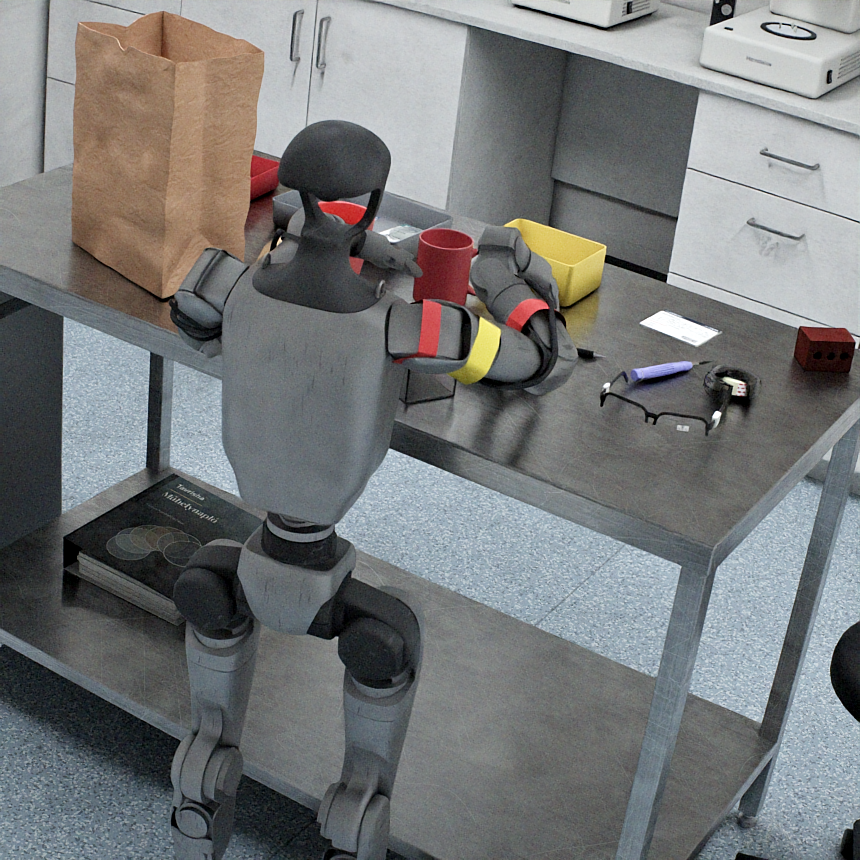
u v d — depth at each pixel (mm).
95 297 2454
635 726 2853
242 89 2405
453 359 1981
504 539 3728
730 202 3916
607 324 2560
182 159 2387
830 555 2686
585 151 4728
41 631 2905
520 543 3720
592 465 2168
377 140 1944
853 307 3841
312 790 2622
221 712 2368
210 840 2419
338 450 2026
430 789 2655
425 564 3606
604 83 4619
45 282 2486
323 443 2027
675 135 4561
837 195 3765
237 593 2194
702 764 2778
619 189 4714
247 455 2075
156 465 3418
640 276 2743
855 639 2496
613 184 4718
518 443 2199
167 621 2973
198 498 3228
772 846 2909
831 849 2913
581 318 2569
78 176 2546
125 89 2407
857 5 3965
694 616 2115
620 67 4575
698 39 4149
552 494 2127
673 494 2124
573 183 4786
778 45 3793
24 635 2888
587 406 2313
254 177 2828
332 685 2868
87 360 4266
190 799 2418
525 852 2546
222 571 2218
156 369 3323
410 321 1971
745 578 3688
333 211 2621
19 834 2732
